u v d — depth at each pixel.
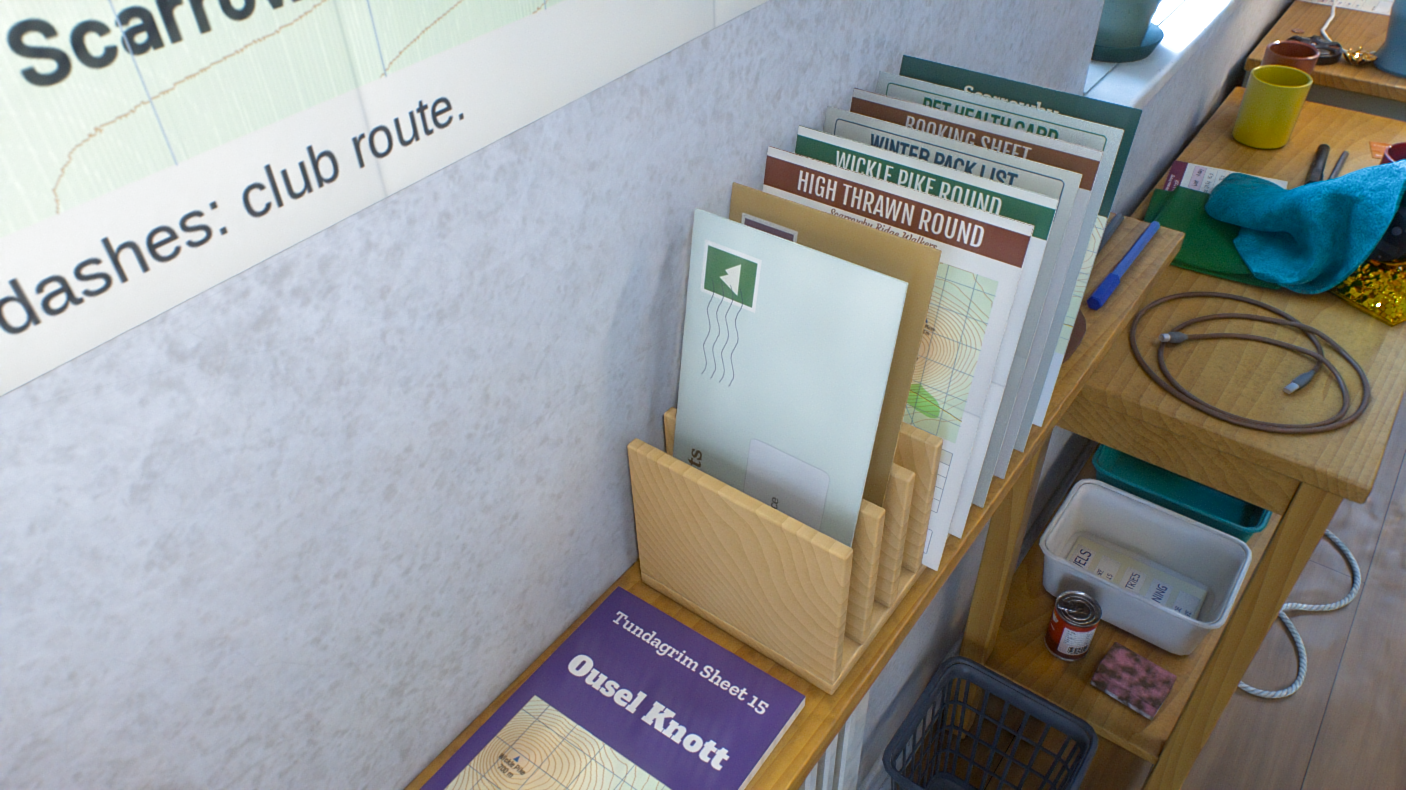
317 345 0.340
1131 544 1.565
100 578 0.306
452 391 0.403
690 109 0.462
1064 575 1.463
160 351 0.294
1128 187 1.321
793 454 0.474
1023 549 1.698
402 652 0.441
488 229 0.385
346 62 0.307
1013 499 1.212
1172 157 1.497
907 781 1.221
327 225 0.323
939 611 1.366
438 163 0.351
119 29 0.251
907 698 1.415
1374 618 1.705
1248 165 1.390
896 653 1.248
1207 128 1.482
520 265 0.408
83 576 0.302
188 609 0.338
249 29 0.278
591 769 0.476
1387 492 1.929
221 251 0.297
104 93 0.254
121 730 0.334
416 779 0.485
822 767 0.861
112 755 0.335
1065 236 0.534
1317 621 1.704
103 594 0.309
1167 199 1.289
